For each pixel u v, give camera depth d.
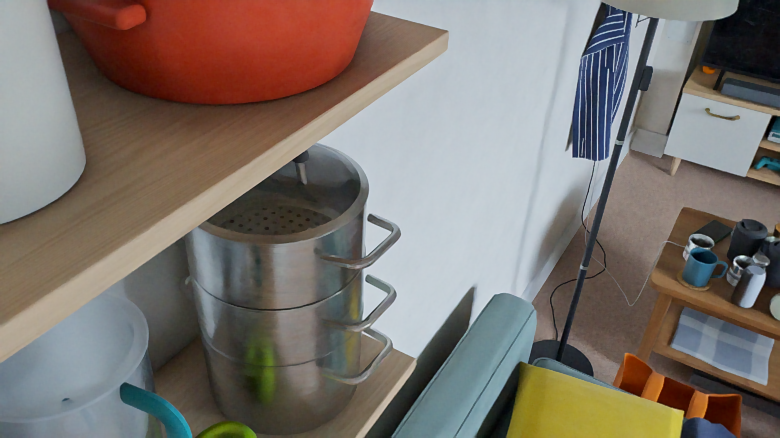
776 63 3.078
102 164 0.392
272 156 0.417
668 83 3.418
